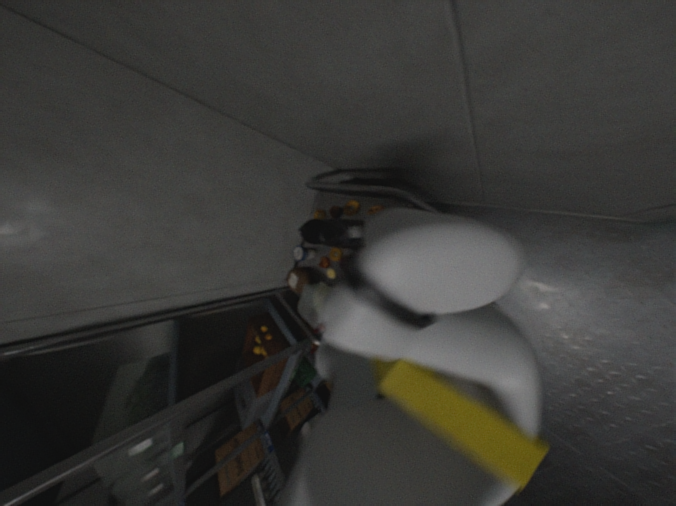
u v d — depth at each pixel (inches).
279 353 23.94
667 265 23.00
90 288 19.86
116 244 19.26
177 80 14.48
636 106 7.86
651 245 23.78
